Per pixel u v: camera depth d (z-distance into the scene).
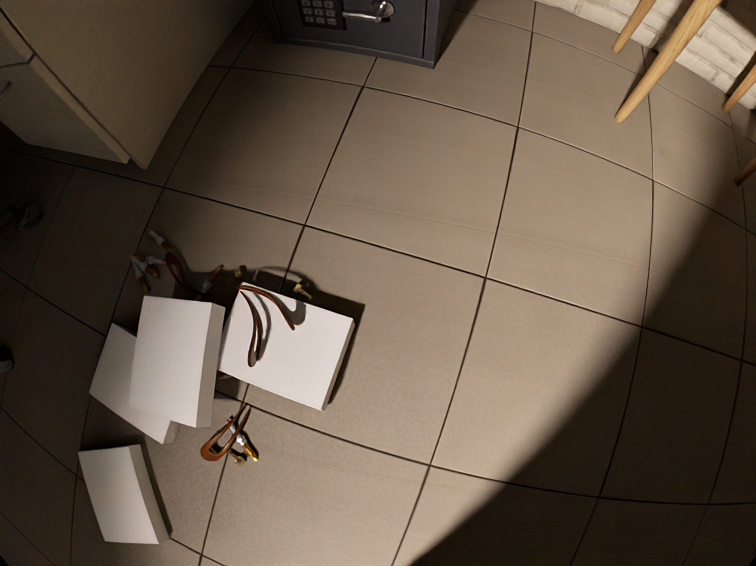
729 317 0.628
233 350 0.600
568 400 0.613
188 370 0.552
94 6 0.426
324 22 0.700
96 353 0.656
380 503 0.585
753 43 0.560
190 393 0.541
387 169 0.722
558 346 0.636
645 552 0.524
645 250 0.670
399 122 0.746
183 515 0.580
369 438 0.612
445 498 0.583
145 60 0.612
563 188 0.704
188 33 0.694
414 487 0.590
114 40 0.511
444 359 0.638
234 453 0.603
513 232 0.686
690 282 0.651
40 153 0.788
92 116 0.548
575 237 0.680
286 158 0.735
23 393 0.635
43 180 0.765
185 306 0.581
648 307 0.643
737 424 0.570
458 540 0.563
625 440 0.588
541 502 0.572
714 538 0.506
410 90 0.765
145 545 0.561
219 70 0.804
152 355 0.570
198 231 0.706
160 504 0.584
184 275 0.687
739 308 0.631
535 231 0.685
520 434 0.603
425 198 0.706
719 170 0.711
